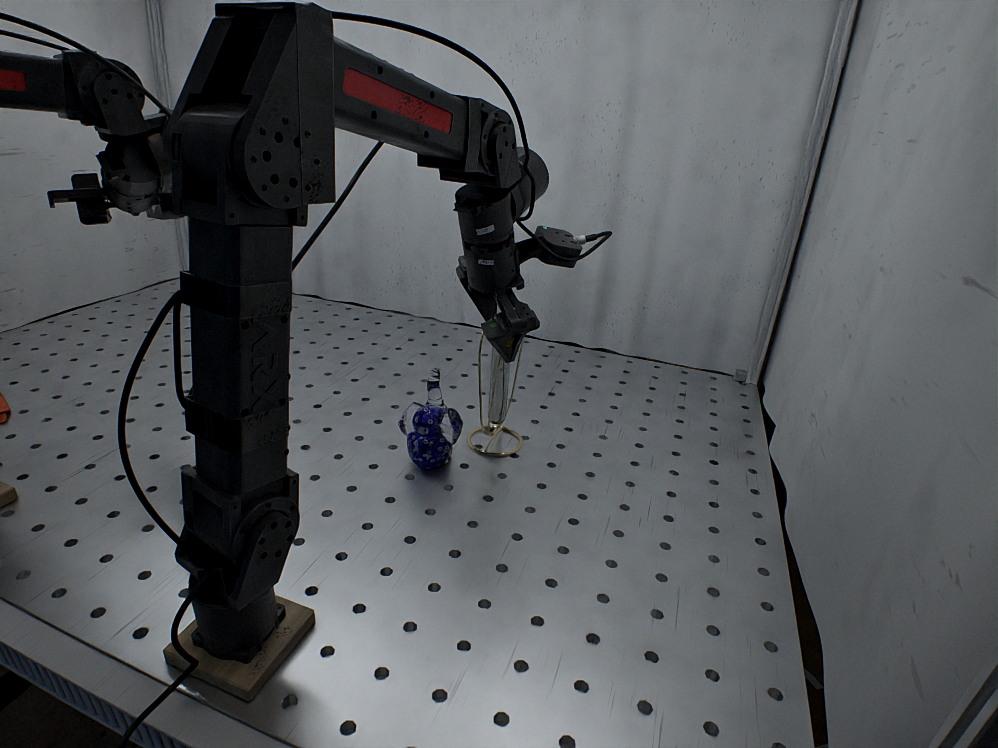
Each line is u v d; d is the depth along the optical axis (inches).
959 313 14.40
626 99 36.58
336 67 13.86
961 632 10.80
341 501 25.14
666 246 39.39
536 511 25.44
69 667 16.76
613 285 42.04
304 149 13.03
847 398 21.19
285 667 17.43
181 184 13.11
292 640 17.85
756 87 33.94
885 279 19.76
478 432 31.39
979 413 12.65
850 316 23.82
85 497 23.95
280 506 16.34
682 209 37.97
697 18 33.55
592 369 40.32
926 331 15.93
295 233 49.14
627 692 17.46
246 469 15.10
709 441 32.12
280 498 16.25
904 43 21.38
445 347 42.21
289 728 15.65
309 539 22.78
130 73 20.89
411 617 19.62
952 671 10.82
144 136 22.29
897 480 16.37
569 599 20.85
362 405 33.29
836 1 30.61
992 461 11.62
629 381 38.88
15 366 34.71
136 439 28.34
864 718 14.14
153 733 15.69
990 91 13.99
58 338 39.11
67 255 43.39
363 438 30.21
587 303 42.90
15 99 18.83
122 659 17.11
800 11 31.60
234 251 13.05
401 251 46.66
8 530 21.68
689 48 34.32
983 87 14.38
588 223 40.75
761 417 35.25
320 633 18.71
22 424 28.74
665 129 36.48
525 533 24.05
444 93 17.58
